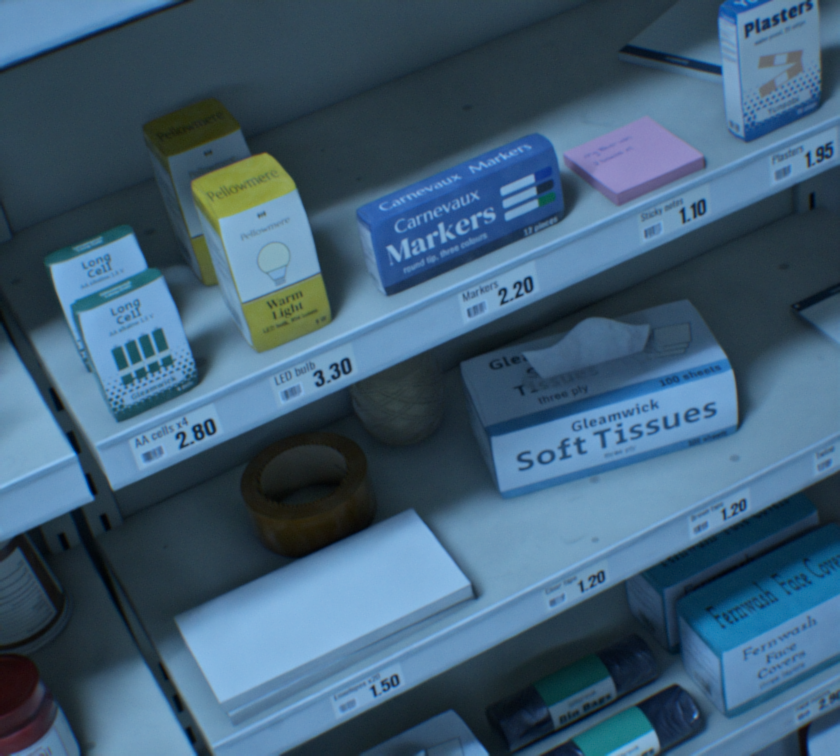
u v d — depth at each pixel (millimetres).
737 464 1509
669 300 1701
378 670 1395
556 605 1453
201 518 1567
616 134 1334
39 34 989
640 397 1485
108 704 1412
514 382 1526
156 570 1524
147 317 1142
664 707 1657
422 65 1485
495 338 1685
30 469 1153
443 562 1437
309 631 1401
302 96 1447
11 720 1277
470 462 1567
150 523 1573
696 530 1487
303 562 1464
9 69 1317
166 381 1175
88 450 1520
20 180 1368
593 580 1459
